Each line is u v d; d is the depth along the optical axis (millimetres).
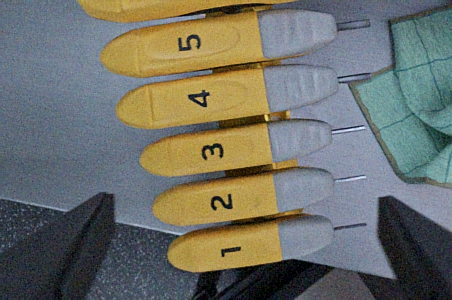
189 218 260
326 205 412
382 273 397
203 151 257
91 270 99
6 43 462
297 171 271
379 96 430
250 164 256
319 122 268
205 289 1143
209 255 268
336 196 414
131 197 422
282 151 258
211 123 434
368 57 442
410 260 92
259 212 260
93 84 448
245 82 249
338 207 411
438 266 85
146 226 415
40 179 429
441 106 418
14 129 441
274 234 270
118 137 435
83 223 101
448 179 379
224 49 241
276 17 247
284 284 1003
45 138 438
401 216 104
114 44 248
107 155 432
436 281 84
